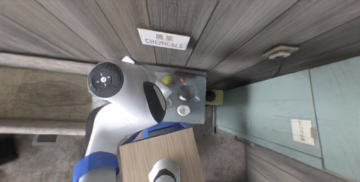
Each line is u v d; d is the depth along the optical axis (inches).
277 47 18.66
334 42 17.33
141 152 26.90
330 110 19.73
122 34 18.88
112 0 12.93
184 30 16.85
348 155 17.52
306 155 22.15
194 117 29.37
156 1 12.63
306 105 22.88
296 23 14.33
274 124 28.60
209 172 58.96
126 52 25.45
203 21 14.95
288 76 26.71
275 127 28.29
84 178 6.79
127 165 26.03
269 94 30.79
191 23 15.41
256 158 56.51
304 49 19.29
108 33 19.13
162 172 22.48
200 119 29.50
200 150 60.24
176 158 27.76
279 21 14.15
